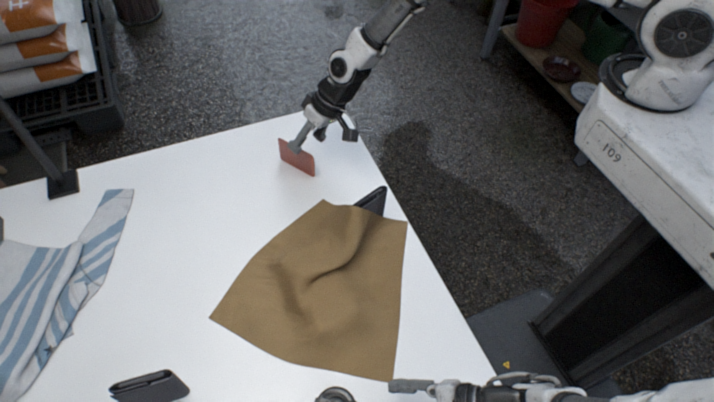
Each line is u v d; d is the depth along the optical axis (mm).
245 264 890
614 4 586
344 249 852
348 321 801
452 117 2277
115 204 956
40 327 780
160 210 956
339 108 882
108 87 2135
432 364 790
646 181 588
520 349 1368
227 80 2386
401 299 858
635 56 682
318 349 787
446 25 2719
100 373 766
